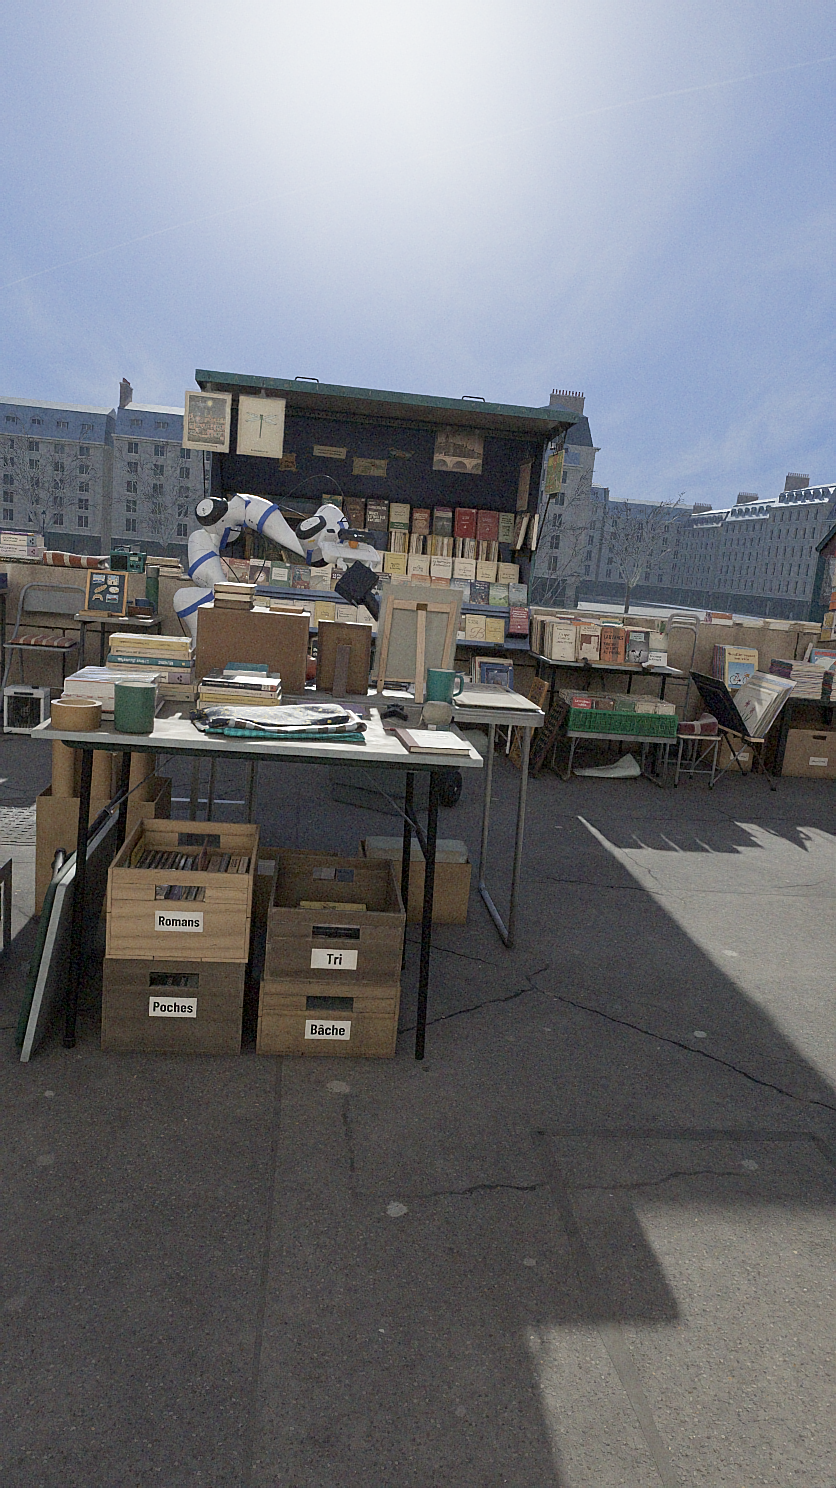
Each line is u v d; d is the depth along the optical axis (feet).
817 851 14.176
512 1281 5.033
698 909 11.131
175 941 6.782
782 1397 4.462
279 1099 6.499
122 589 17.706
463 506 21.187
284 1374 4.337
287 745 6.403
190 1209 5.352
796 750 19.807
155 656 7.711
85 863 6.670
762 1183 6.068
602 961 9.358
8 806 12.667
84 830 6.602
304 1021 7.042
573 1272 5.139
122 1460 3.864
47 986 6.683
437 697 8.877
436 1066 7.117
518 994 8.456
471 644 19.194
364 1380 4.344
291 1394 4.238
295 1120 6.279
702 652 20.707
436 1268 5.076
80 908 6.712
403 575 19.299
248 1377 4.304
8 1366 4.247
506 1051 7.434
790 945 10.253
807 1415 4.376
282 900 8.153
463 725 20.448
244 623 8.531
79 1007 7.505
